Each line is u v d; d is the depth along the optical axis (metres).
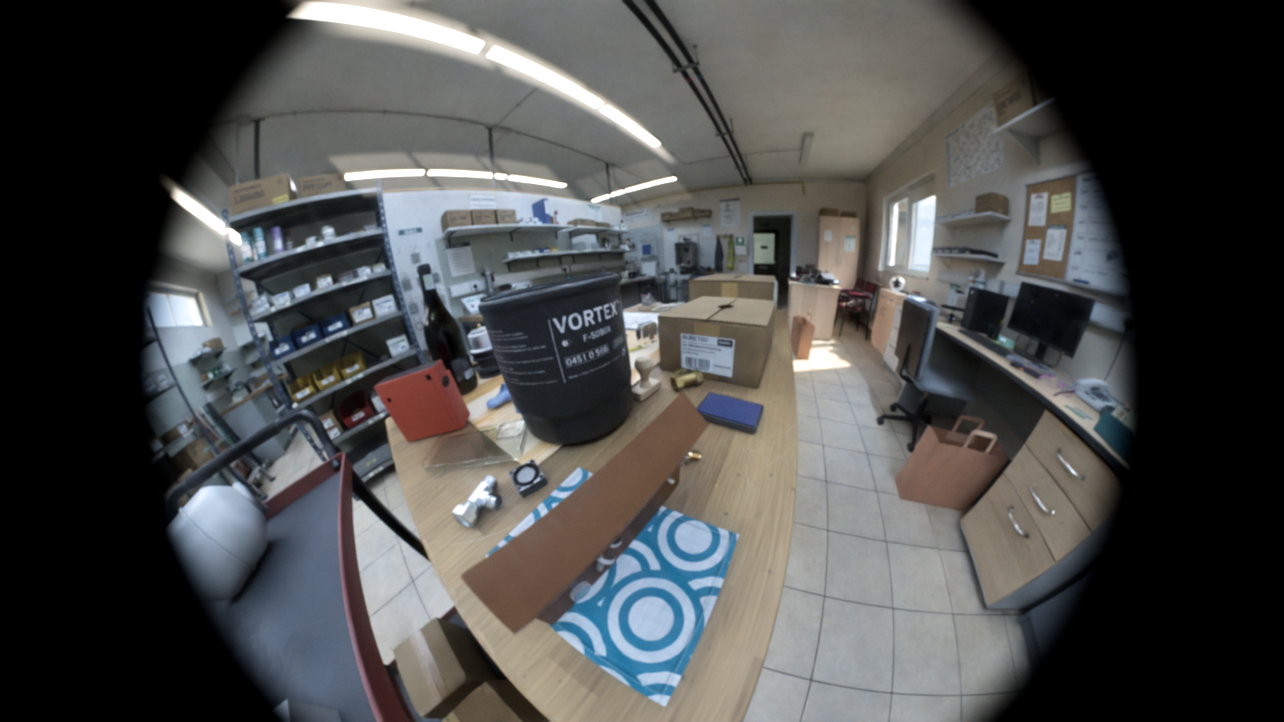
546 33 0.626
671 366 0.464
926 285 1.522
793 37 0.575
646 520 0.183
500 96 1.111
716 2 0.444
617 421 0.304
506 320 0.209
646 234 5.625
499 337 0.223
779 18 0.459
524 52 0.735
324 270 0.775
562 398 0.249
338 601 0.077
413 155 1.376
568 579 0.078
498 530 0.184
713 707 0.060
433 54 0.470
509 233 2.027
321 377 0.795
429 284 0.358
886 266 2.571
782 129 1.839
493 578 0.065
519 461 0.269
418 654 0.218
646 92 1.407
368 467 0.995
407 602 0.492
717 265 4.973
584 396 0.257
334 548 0.123
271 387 1.211
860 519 0.722
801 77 0.941
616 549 0.154
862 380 1.740
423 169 1.650
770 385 0.384
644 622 0.113
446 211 1.306
